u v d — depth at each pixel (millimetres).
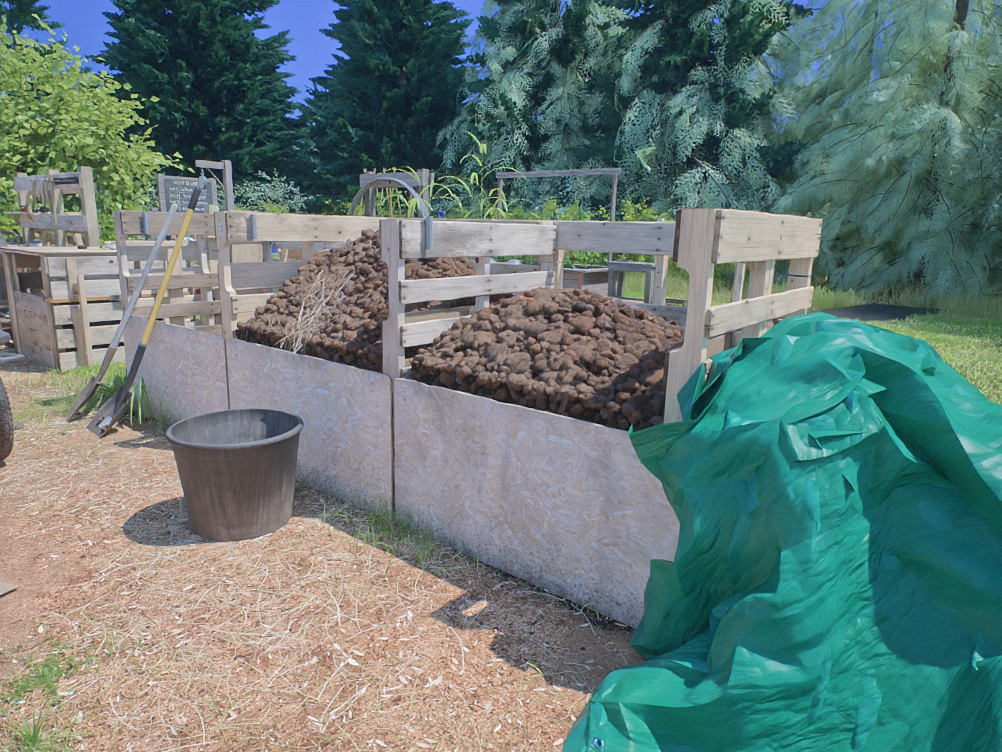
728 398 1612
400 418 2501
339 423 2756
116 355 5234
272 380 3034
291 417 2695
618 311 2472
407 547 2396
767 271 2047
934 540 1415
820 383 1541
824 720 1392
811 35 15819
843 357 1564
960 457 1387
